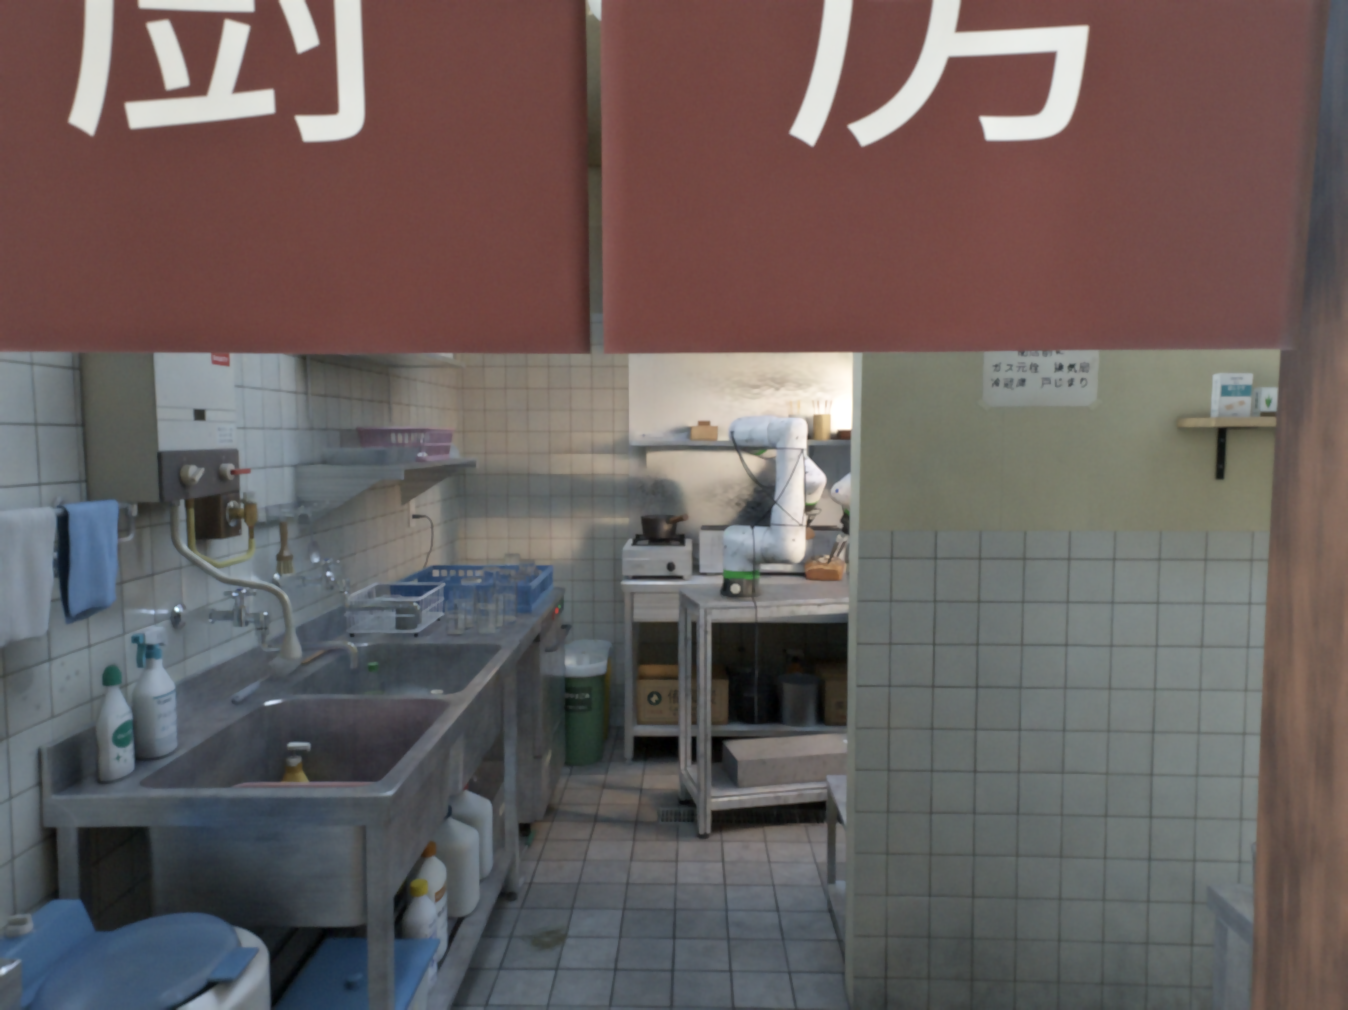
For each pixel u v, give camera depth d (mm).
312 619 2681
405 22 530
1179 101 523
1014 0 523
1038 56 524
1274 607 627
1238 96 525
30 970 1365
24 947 1370
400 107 534
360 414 3110
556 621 3565
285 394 2545
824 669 4164
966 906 2232
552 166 537
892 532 2163
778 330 540
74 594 1519
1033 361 2121
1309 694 594
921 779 2209
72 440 1687
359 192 539
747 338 540
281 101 539
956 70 528
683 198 535
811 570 3934
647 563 3931
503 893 2871
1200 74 522
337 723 2188
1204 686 2175
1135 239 529
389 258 541
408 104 534
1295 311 540
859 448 2152
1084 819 2208
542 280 542
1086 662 2177
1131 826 2207
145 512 1904
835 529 4085
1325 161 582
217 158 541
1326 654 578
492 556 4435
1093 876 2219
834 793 2628
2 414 1522
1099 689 2182
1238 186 530
